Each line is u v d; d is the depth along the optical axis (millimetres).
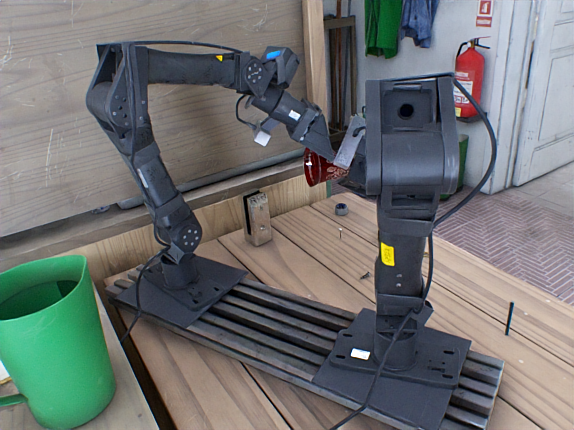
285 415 685
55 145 953
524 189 3038
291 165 1288
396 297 612
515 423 644
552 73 2821
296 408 695
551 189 3010
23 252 967
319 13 1145
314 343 757
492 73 2723
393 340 590
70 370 588
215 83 812
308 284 966
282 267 1028
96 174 1020
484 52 2723
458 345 721
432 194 457
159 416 1331
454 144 431
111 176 1040
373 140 444
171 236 832
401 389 655
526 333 796
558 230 2566
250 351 757
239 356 781
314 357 729
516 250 2424
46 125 931
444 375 662
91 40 920
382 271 586
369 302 901
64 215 1014
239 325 808
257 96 871
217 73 803
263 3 1088
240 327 803
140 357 821
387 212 481
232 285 904
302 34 1174
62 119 943
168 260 882
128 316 914
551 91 2887
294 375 731
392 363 669
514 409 665
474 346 779
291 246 1103
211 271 951
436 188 443
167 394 735
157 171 776
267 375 756
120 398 671
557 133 3112
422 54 3119
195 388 742
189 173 1142
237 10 1060
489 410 625
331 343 754
